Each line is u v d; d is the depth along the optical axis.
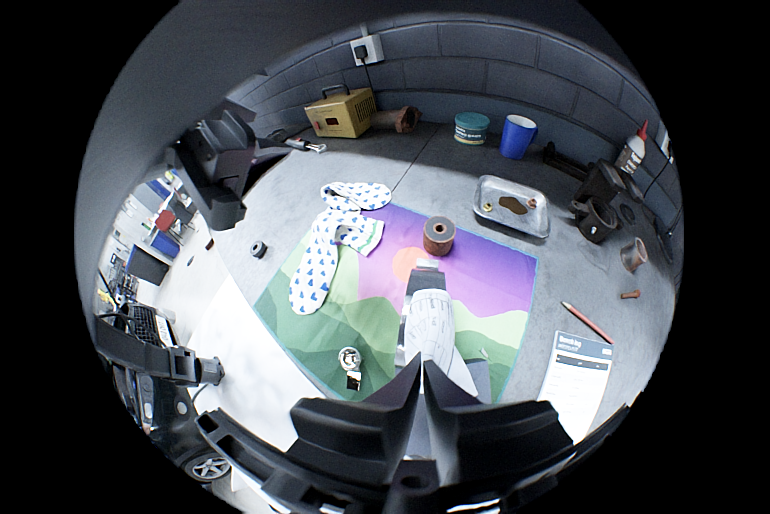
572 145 0.271
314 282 0.255
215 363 0.225
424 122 0.498
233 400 0.194
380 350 0.195
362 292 0.244
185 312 1.376
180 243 2.191
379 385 0.171
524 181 0.288
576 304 0.152
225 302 0.326
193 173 0.053
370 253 0.276
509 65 0.249
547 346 0.142
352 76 0.497
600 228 0.157
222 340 0.272
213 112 0.088
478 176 0.320
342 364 0.171
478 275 0.219
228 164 0.054
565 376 0.107
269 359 0.240
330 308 0.239
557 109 0.251
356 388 0.170
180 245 2.320
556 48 0.133
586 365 0.098
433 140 0.425
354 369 0.181
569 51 0.113
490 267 0.220
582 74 0.131
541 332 0.155
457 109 0.413
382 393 0.053
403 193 0.336
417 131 0.470
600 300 0.135
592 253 0.175
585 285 0.158
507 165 0.322
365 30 0.318
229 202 0.051
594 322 0.125
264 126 1.081
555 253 0.201
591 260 0.171
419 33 0.289
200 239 2.130
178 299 1.530
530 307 0.176
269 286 0.283
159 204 2.461
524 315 0.173
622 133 0.131
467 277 0.221
